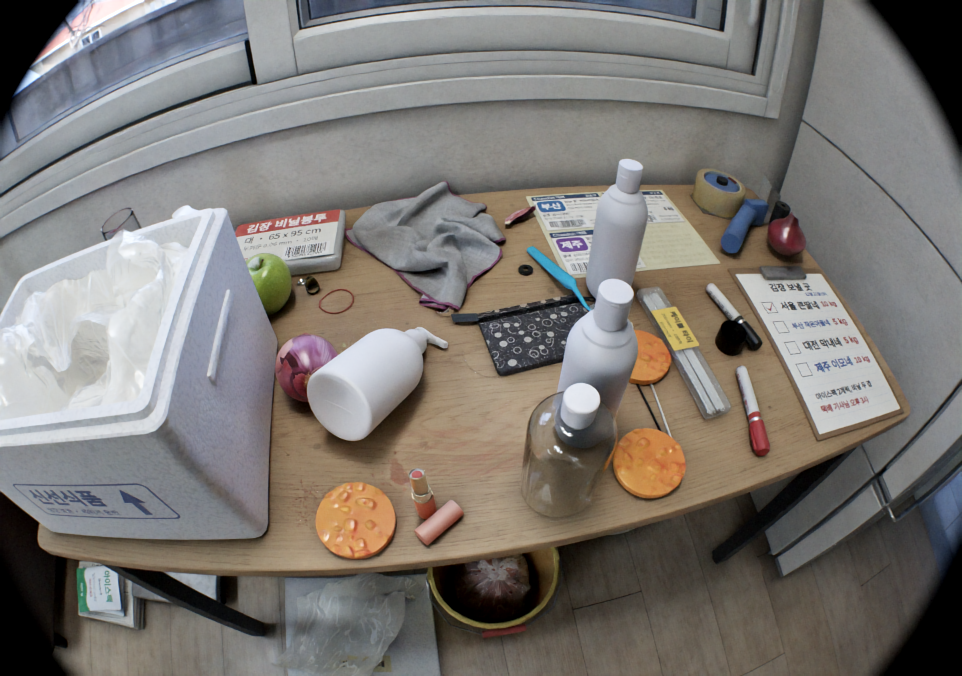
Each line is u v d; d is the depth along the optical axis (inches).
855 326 23.72
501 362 22.16
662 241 28.76
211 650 35.62
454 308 25.04
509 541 17.07
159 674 32.25
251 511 15.85
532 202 31.49
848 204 26.33
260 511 16.67
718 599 39.15
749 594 38.88
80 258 16.15
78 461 11.10
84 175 23.82
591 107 29.17
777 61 24.64
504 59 25.95
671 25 25.11
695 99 28.57
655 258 27.62
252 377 18.87
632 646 37.12
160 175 26.62
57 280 16.42
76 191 24.43
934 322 19.27
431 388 21.78
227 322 16.43
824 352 22.40
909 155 18.45
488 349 23.01
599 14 24.59
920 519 39.27
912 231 20.15
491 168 31.98
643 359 21.99
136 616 35.27
